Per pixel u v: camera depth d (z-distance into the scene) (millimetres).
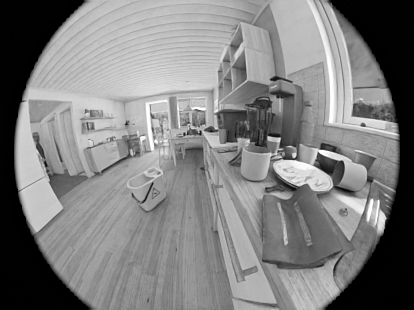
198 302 231
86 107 1377
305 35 190
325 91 248
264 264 73
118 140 2527
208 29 687
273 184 211
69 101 849
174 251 614
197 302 231
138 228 776
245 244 218
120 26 338
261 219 127
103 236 533
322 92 264
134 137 3027
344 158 174
